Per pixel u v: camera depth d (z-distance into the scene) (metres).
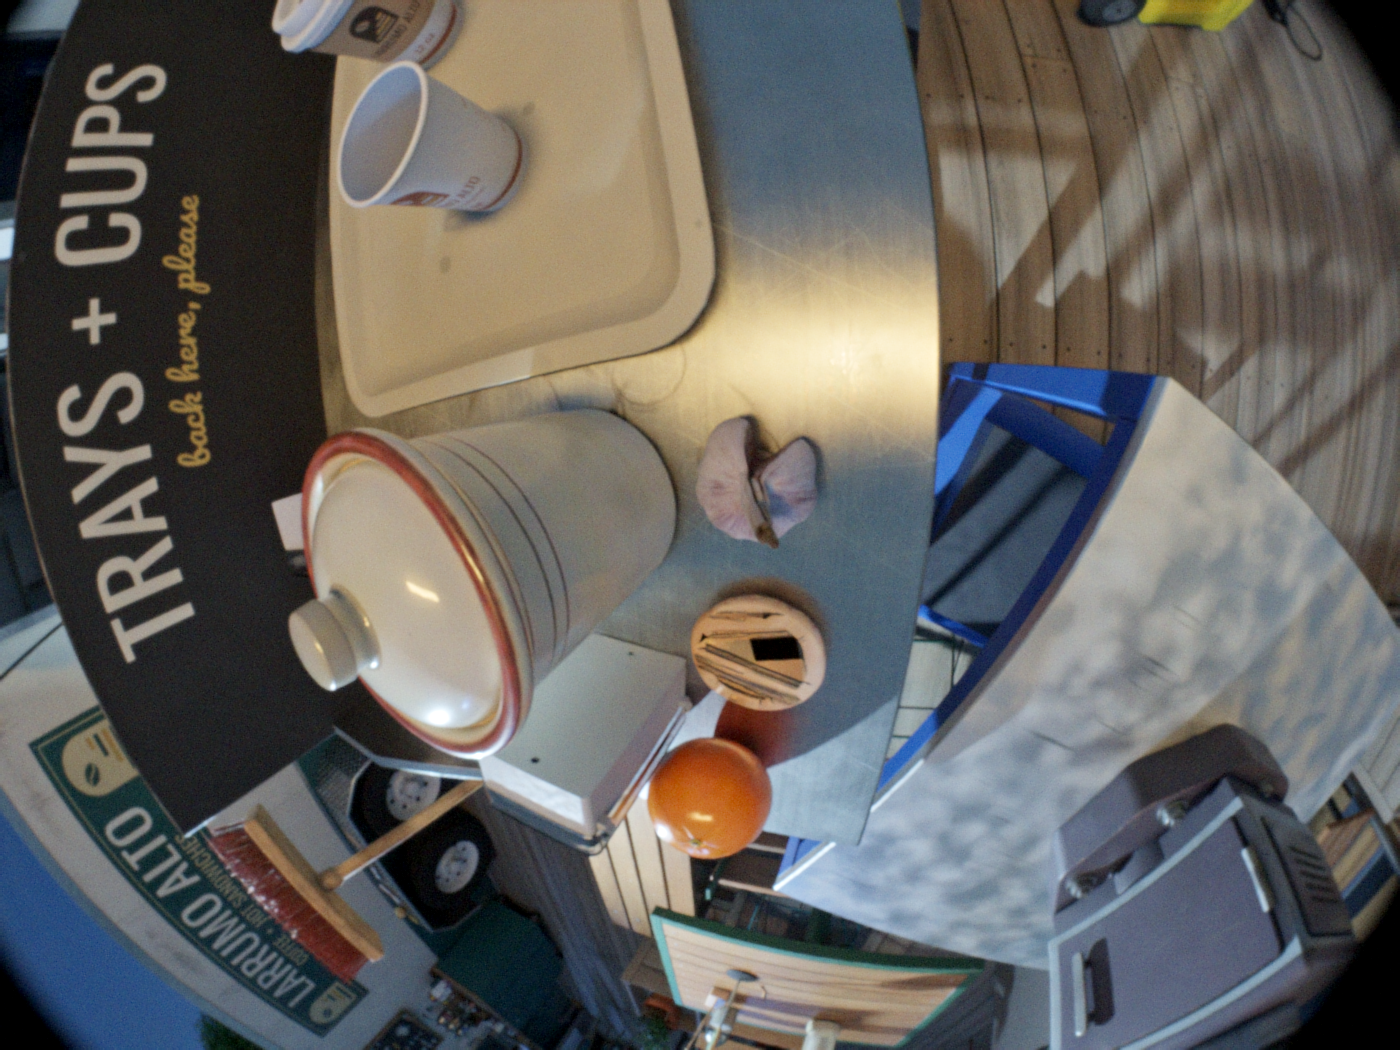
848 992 0.651
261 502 0.330
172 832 0.934
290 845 0.449
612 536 0.194
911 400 0.203
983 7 0.628
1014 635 0.254
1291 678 0.143
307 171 0.310
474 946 2.340
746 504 0.190
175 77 0.148
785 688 0.252
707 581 0.269
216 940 0.900
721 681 0.266
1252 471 0.151
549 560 0.157
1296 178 0.338
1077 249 0.761
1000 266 0.854
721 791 0.239
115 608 0.196
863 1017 0.673
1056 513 0.737
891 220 0.183
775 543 0.178
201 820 0.231
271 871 0.402
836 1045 2.094
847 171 0.183
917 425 0.204
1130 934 0.136
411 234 0.285
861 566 0.232
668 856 1.124
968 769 0.273
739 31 0.176
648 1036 1.198
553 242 0.245
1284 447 0.583
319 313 0.359
